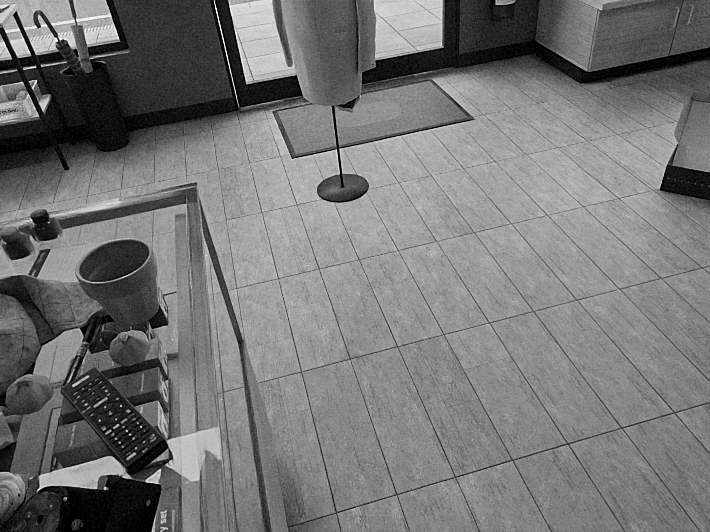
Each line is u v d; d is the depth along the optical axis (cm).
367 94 364.1
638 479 152.8
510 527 146.0
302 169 298.3
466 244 237.1
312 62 232.0
